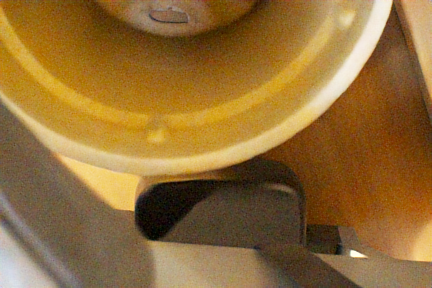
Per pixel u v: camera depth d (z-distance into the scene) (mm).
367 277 199
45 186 96
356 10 182
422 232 274
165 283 99
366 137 267
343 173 269
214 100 201
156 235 232
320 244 246
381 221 273
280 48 208
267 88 195
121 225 101
